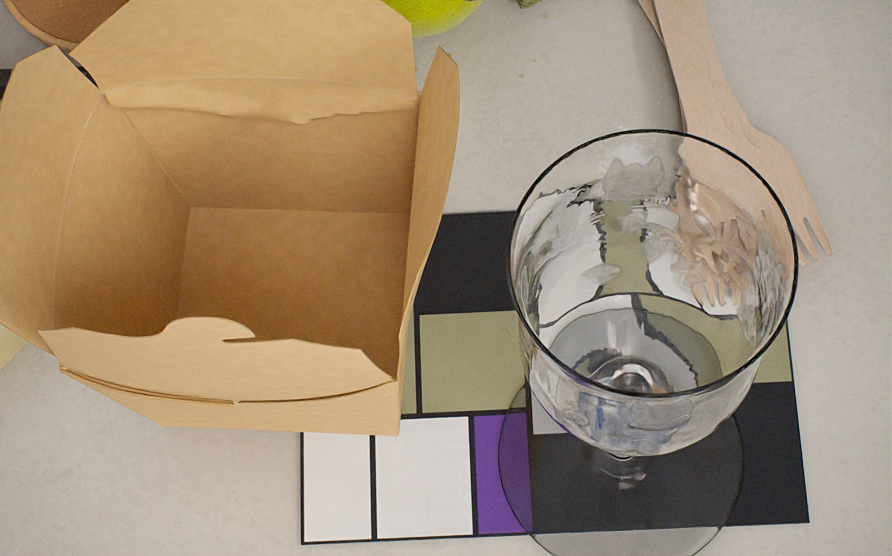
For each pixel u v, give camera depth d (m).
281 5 0.548
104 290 0.596
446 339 0.638
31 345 0.649
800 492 0.611
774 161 0.650
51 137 0.564
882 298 0.637
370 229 0.653
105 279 0.597
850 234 0.647
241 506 0.622
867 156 0.657
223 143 0.619
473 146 0.668
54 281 0.565
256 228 0.658
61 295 0.568
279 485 0.624
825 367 0.629
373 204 0.650
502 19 0.686
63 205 0.574
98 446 0.633
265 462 0.628
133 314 0.615
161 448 0.632
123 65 0.574
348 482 0.621
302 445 0.627
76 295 0.577
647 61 0.676
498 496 0.617
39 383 0.643
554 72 0.677
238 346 0.491
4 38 0.696
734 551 0.607
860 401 0.624
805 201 0.642
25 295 0.547
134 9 0.537
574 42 0.681
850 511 0.610
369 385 0.542
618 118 0.668
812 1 0.682
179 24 0.555
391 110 0.582
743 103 0.668
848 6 0.680
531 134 0.668
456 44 0.684
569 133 0.667
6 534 0.623
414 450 0.624
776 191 0.637
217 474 0.627
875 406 0.623
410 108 0.579
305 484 0.622
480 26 0.686
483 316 0.641
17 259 0.545
